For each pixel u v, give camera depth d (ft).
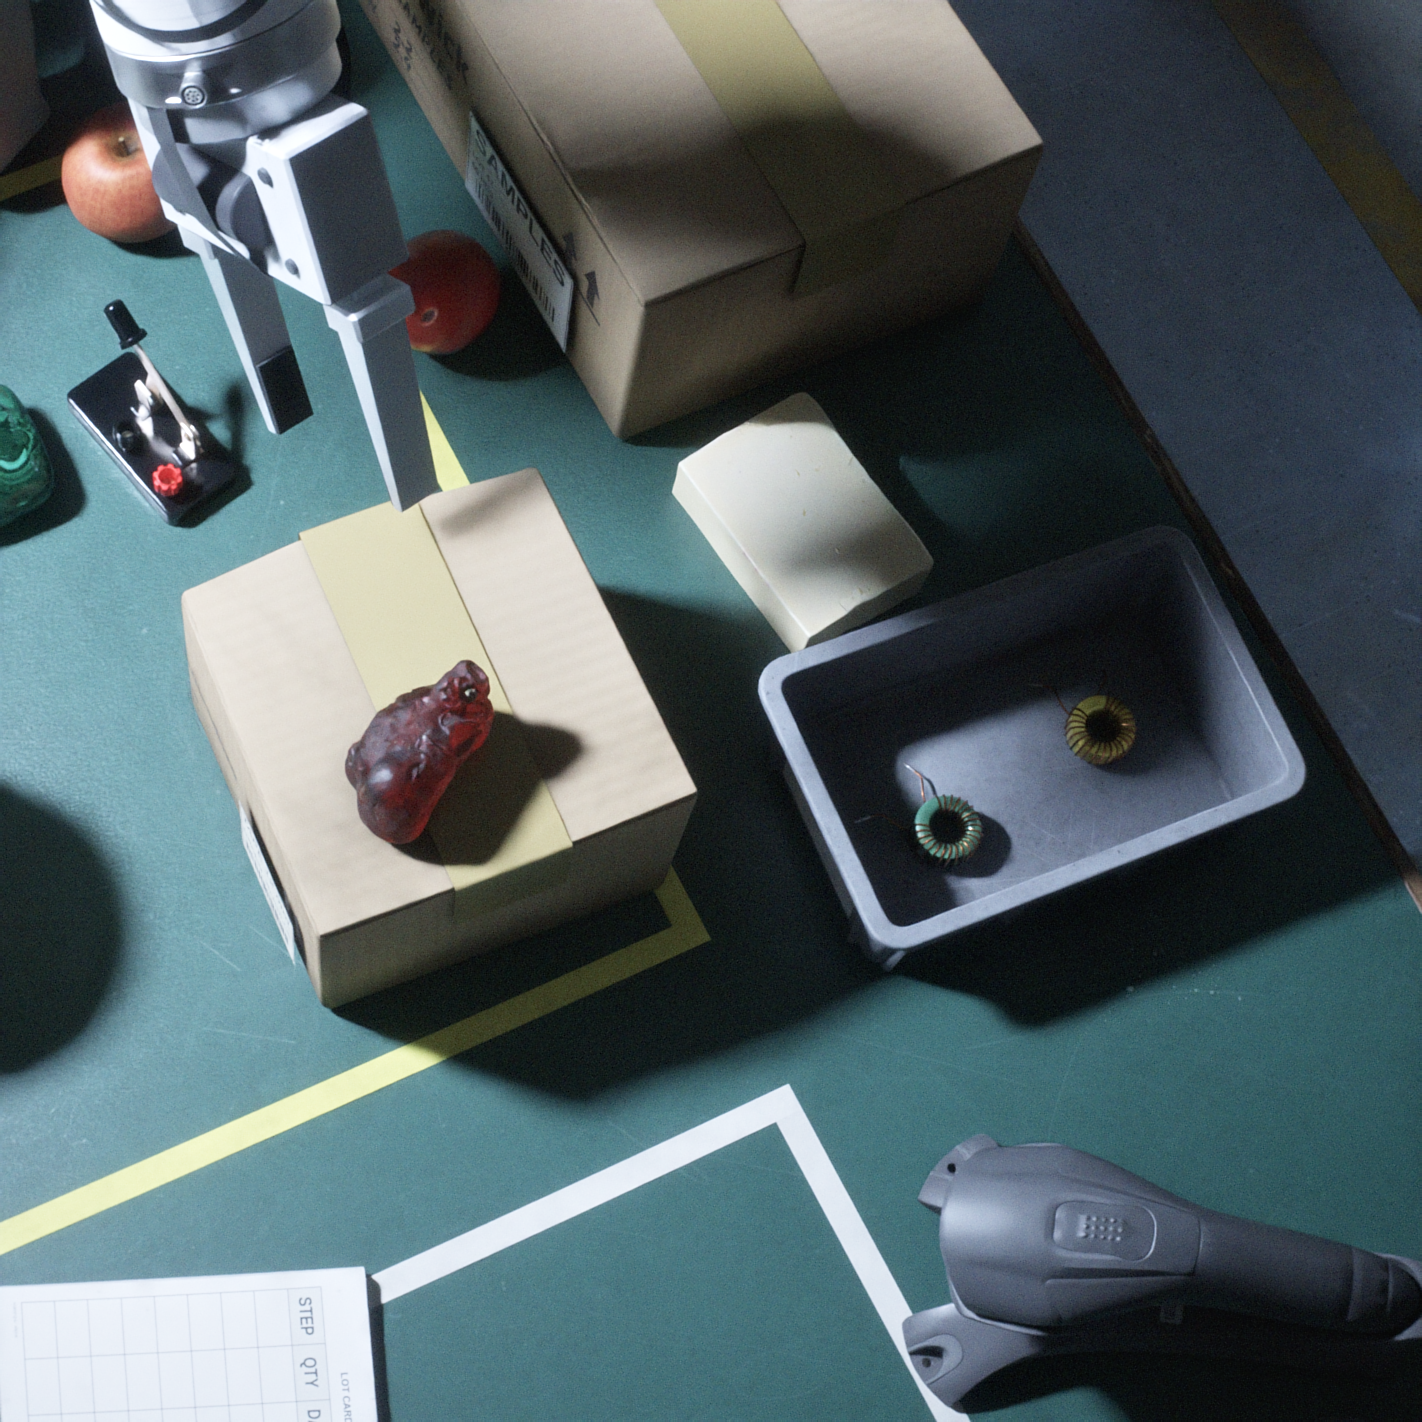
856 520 4.171
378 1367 3.732
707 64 4.013
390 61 4.500
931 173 3.991
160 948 3.916
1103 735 4.189
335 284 3.134
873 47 4.064
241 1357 3.690
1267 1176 3.968
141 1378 3.663
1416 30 7.830
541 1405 3.738
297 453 4.222
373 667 3.683
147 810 3.989
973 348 4.417
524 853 3.612
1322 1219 3.952
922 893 4.065
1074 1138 3.959
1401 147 7.665
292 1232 3.788
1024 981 4.039
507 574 3.762
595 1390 3.753
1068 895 4.095
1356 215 7.557
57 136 4.383
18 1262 3.728
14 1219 3.748
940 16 4.103
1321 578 7.126
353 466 4.224
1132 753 4.183
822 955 4.020
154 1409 3.649
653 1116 3.906
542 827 3.628
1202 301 7.395
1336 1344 3.838
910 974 4.024
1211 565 4.322
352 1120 3.856
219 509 4.174
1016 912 4.003
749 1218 3.866
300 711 3.656
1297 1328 3.713
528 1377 3.750
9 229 4.312
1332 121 7.667
